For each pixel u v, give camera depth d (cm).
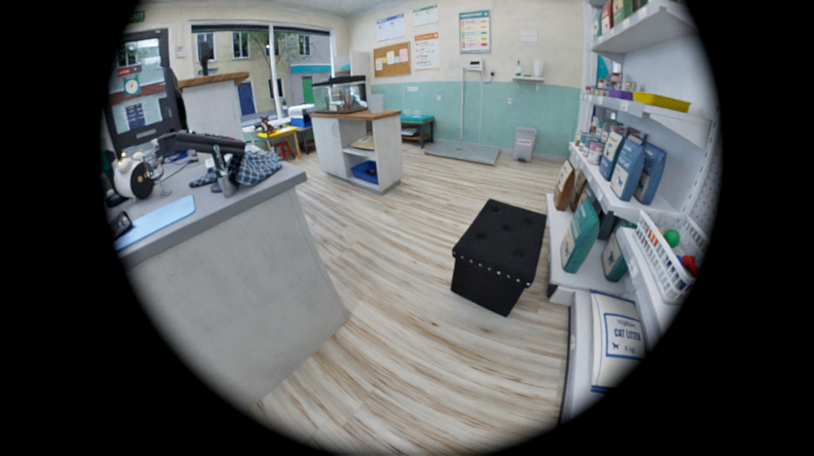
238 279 31.1
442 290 82.3
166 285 16.5
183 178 40.4
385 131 157.4
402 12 276.7
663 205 37.2
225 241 29.4
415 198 165.1
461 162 236.0
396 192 175.6
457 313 69.6
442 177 200.5
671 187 37.1
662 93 44.4
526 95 224.8
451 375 44.1
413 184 188.9
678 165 34.7
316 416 26.8
